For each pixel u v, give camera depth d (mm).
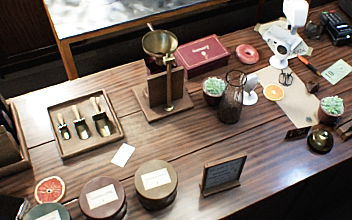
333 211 2148
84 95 1327
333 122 1372
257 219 1529
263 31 1620
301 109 1394
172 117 1329
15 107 1273
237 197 1176
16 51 2388
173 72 1224
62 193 1133
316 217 2061
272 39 1562
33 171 1172
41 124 1271
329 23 1618
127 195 1152
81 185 1158
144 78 1420
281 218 1777
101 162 1208
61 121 1256
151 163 1129
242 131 1319
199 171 1217
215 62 1433
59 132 1251
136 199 1147
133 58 2693
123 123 1299
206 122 1328
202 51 1438
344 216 2136
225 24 2974
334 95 1449
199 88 1413
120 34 2671
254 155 1267
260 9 2502
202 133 1301
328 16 1651
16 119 1223
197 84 1424
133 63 1458
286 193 1423
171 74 1227
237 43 1566
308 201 1707
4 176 1147
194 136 1291
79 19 1557
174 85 1280
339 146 1314
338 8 1750
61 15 1562
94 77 1404
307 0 2040
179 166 1222
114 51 2717
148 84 1213
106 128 1272
